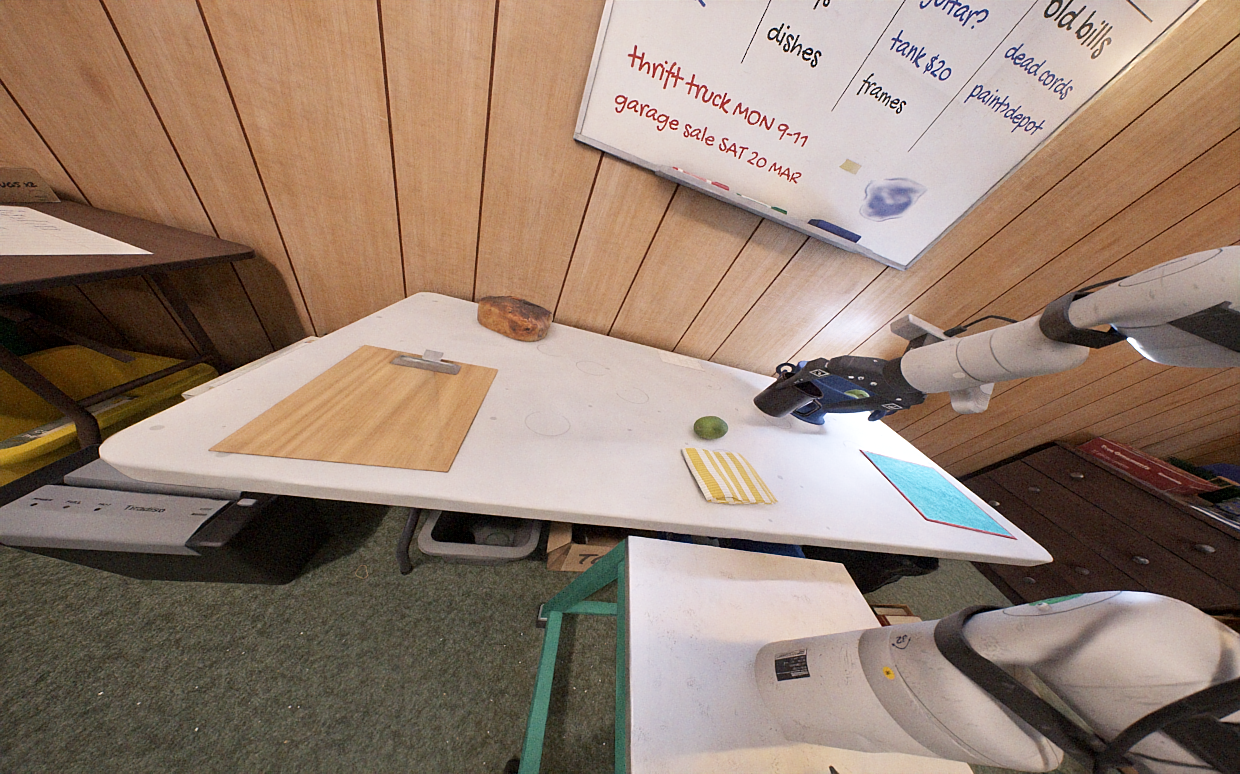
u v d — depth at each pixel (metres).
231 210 0.718
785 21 0.525
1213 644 0.147
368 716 0.624
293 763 0.555
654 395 0.734
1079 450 1.410
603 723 0.716
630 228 0.767
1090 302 0.241
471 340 0.693
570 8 0.515
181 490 0.544
